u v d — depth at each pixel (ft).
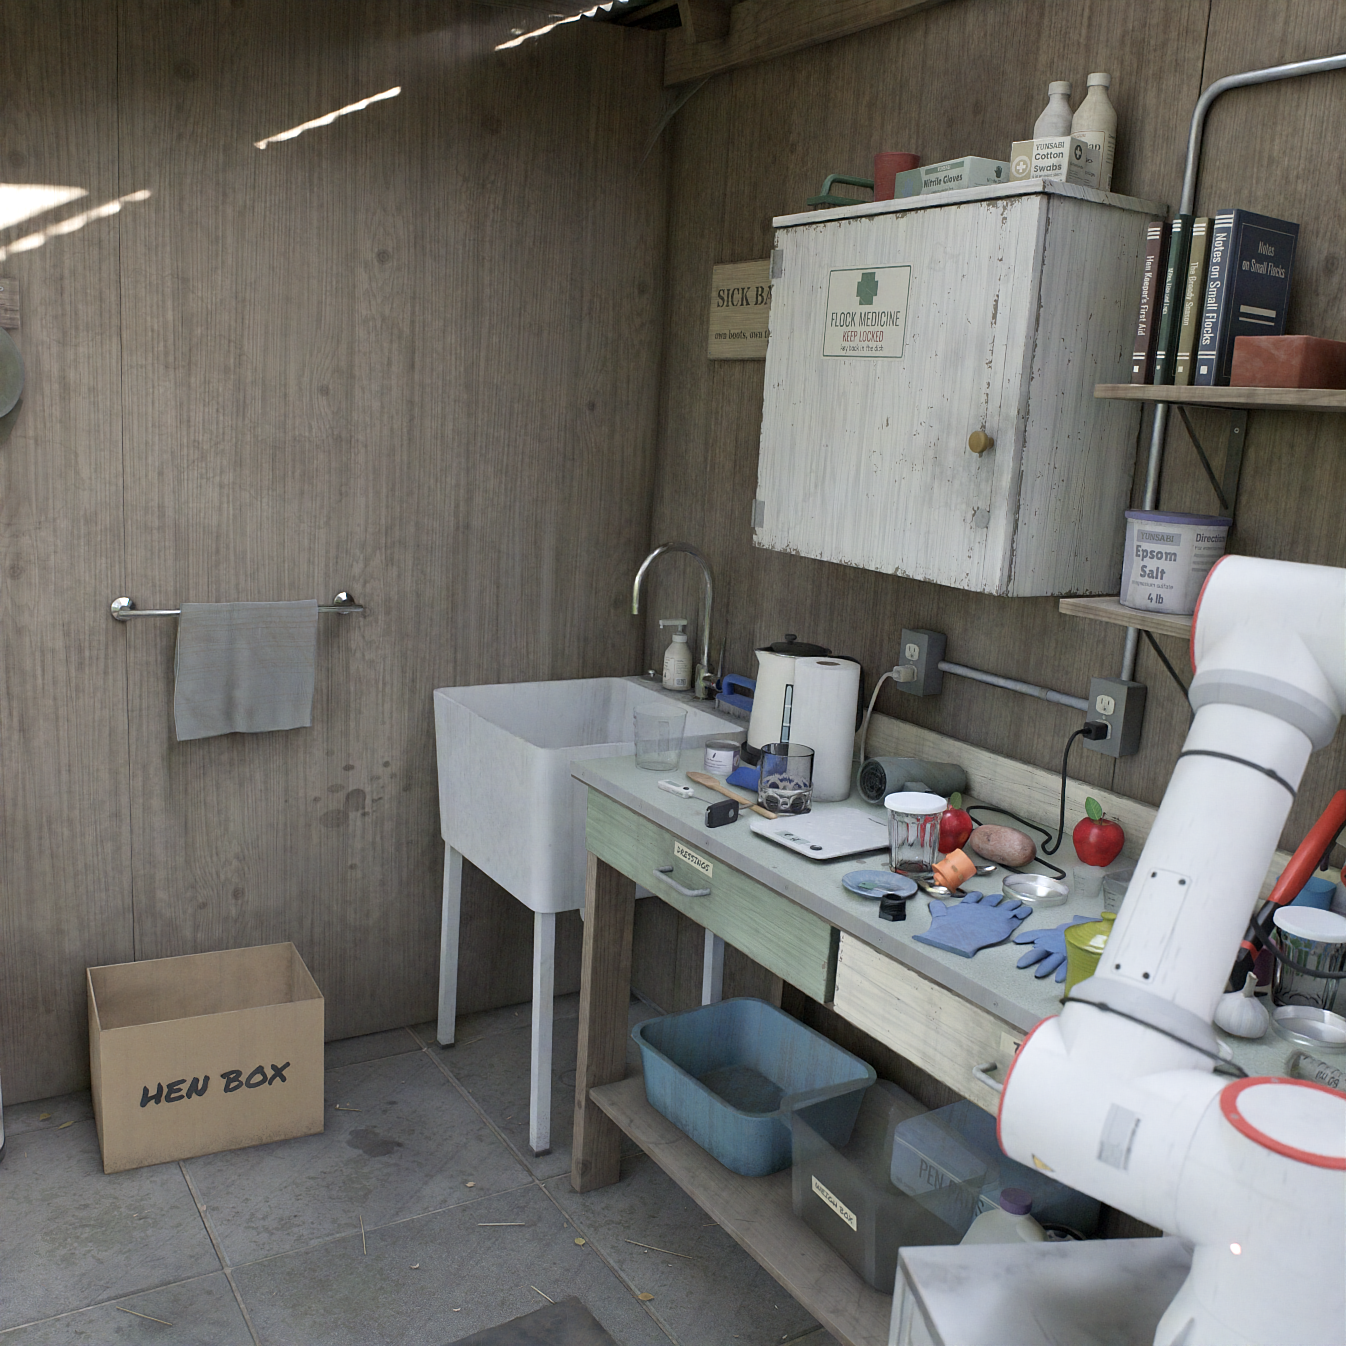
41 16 7.624
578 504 10.164
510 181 9.352
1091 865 6.476
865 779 7.355
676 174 9.973
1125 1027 3.116
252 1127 8.536
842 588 8.565
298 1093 8.640
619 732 10.321
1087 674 6.888
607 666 10.597
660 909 10.768
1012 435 6.078
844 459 7.114
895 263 6.683
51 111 7.752
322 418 8.983
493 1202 8.138
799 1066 8.177
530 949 10.748
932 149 7.641
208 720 8.705
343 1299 7.166
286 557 9.044
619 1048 8.214
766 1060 8.429
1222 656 3.442
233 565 8.863
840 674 7.156
